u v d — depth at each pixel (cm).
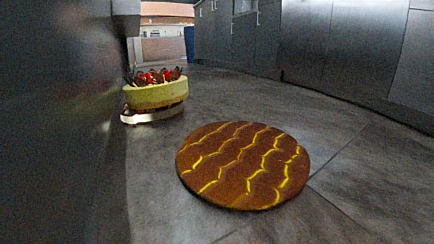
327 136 39.8
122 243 13.8
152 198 20.7
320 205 20.2
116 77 33.1
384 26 44.9
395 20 39.9
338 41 66.6
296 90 91.5
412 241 11.6
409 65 41.3
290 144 32.0
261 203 19.1
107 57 24.5
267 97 72.0
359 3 50.0
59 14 6.7
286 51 98.1
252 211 19.9
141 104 35.6
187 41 249.7
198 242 15.6
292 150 30.0
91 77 14.7
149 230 16.1
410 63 40.7
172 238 15.7
